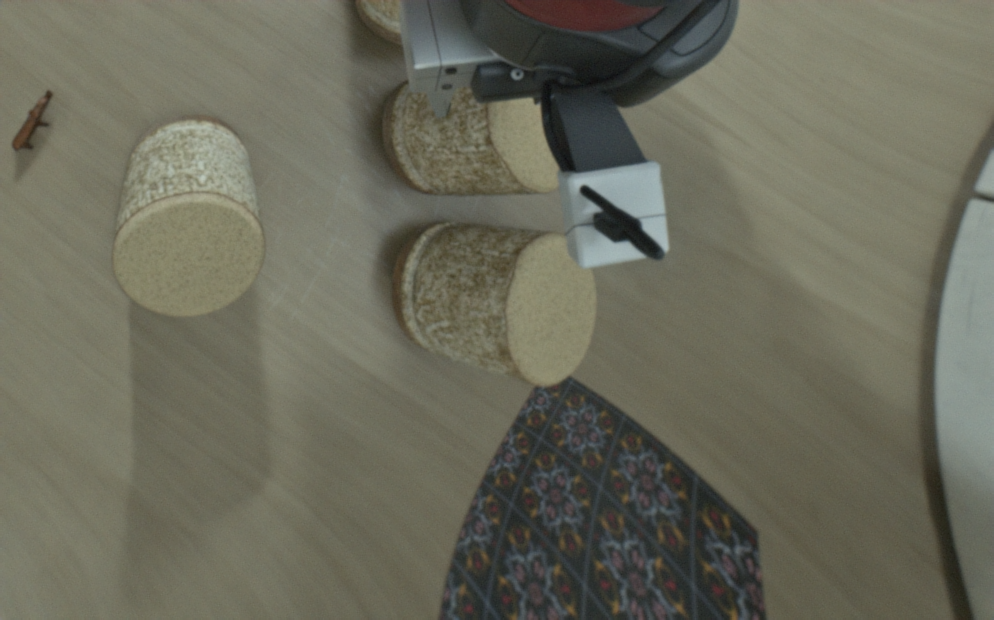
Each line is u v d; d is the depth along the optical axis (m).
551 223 0.611
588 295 0.474
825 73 0.661
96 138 0.627
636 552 0.532
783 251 0.604
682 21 0.177
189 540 0.523
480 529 0.529
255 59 0.654
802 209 0.616
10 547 0.525
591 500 0.537
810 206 0.618
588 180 0.211
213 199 0.447
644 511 0.538
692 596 0.530
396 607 0.516
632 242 0.182
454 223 0.566
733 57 0.665
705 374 0.569
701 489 0.545
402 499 0.533
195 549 0.522
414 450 0.546
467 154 0.481
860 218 0.616
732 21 0.201
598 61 0.219
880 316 0.592
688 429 0.556
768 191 0.621
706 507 0.543
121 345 0.569
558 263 0.460
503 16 0.220
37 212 0.604
